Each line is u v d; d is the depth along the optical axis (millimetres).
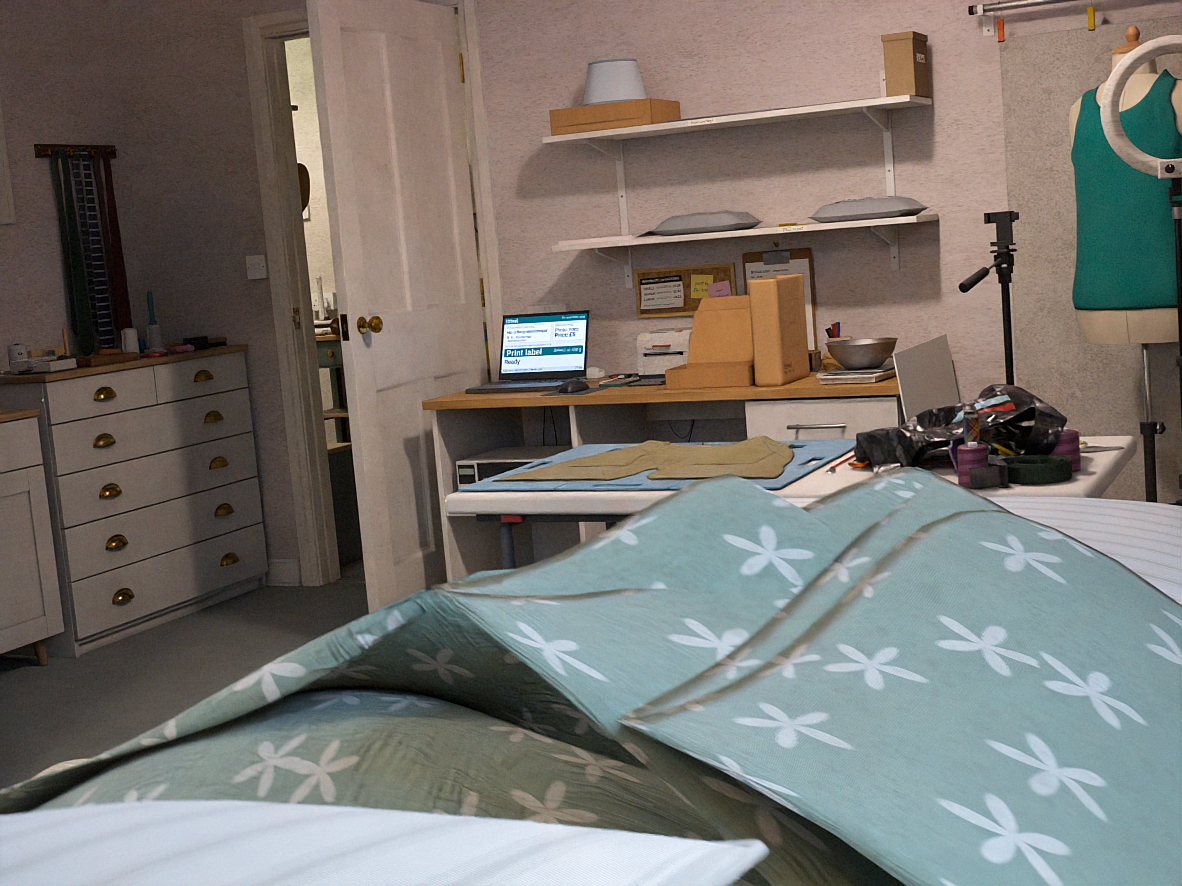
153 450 5453
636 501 2884
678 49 5043
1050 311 4583
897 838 643
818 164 4901
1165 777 804
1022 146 4549
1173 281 4013
